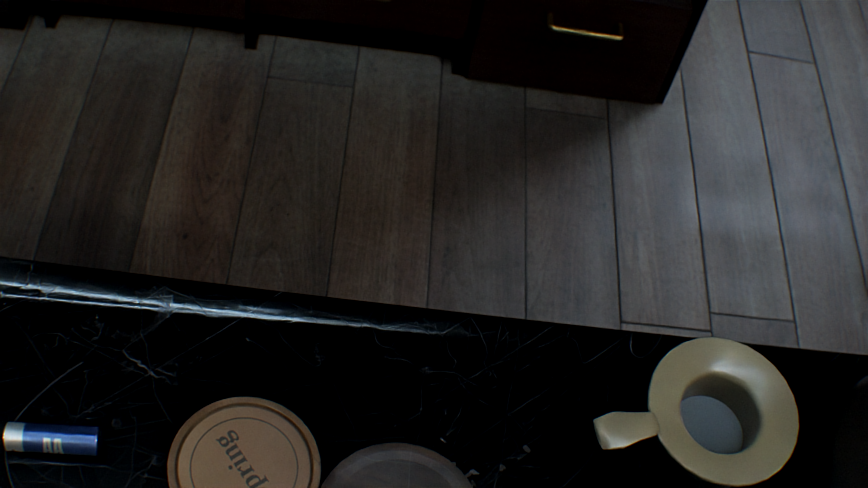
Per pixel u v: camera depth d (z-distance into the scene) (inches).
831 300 66.27
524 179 68.36
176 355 21.50
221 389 21.22
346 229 64.17
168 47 70.72
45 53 69.00
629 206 68.28
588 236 66.42
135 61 69.62
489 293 62.98
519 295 63.20
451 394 21.90
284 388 21.44
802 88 77.38
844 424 20.36
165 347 21.57
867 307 66.37
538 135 70.66
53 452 19.57
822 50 80.37
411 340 22.50
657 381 20.57
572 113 72.27
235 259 61.83
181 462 19.99
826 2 84.08
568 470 21.26
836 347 64.21
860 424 19.88
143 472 19.95
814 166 72.88
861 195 71.99
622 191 68.92
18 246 60.15
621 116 72.79
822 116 75.97
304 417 21.14
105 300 21.98
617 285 64.61
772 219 69.47
